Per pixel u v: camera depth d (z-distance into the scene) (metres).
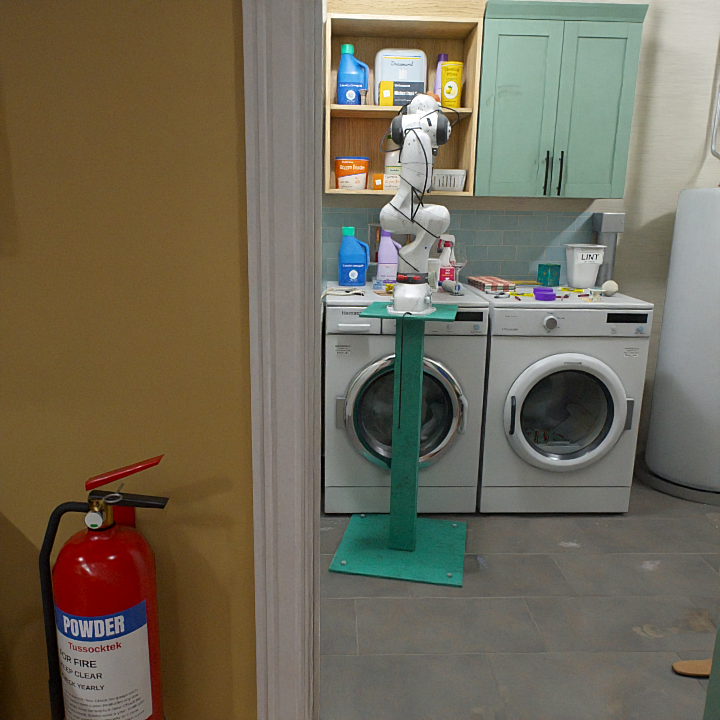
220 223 0.993
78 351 1.030
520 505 3.022
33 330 1.019
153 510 1.098
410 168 2.348
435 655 2.094
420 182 2.355
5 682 1.162
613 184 3.133
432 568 2.569
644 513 3.095
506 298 2.906
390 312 2.392
